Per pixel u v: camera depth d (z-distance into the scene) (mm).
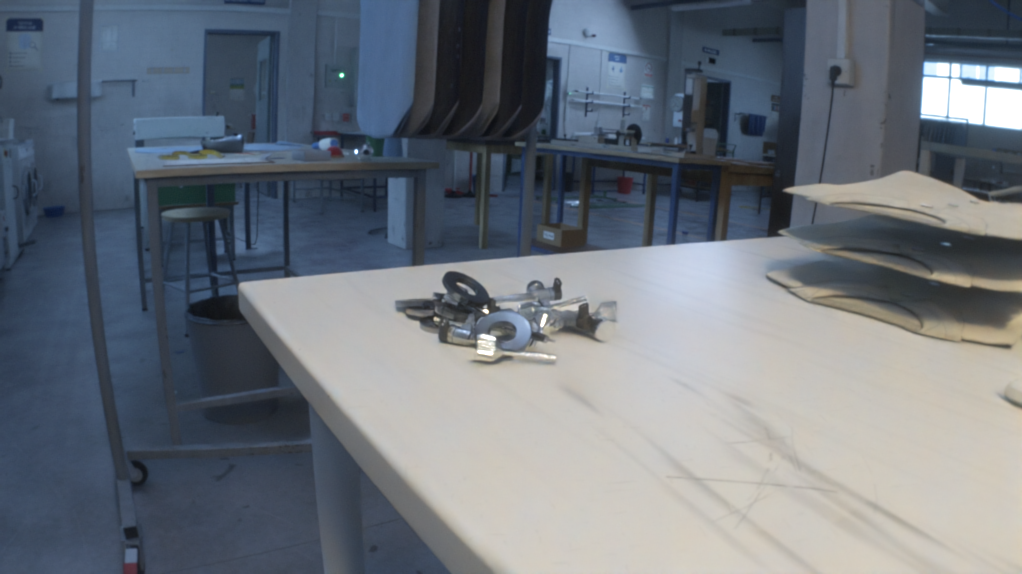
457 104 1485
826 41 2010
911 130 2020
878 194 469
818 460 217
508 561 161
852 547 164
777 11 12529
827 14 1985
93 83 6164
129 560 1180
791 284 482
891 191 480
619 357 318
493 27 1521
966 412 255
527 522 179
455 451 218
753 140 12894
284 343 320
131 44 6400
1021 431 232
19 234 4633
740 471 210
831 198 438
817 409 261
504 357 309
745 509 187
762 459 218
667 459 218
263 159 1814
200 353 1940
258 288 408
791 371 306
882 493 192
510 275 479
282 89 7581
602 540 171
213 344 1914
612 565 160
